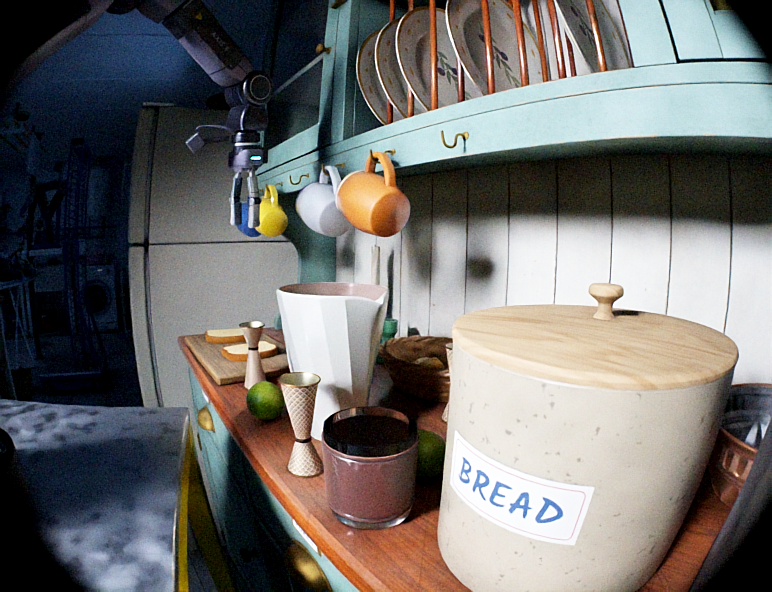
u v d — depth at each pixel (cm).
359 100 64.5
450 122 44.3
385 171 49.2
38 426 35.7
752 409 32.6
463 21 47.1
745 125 18.5
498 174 70.9
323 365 45.2
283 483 38.0
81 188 409.9
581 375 17.6
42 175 364.3
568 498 18.0
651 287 49.2
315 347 44.6
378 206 48.1
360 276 109.1
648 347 19.3
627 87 26.9
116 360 317.6
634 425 16.5
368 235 105.1
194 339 87.2
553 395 18.6
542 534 18.9
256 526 58.7
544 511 18.8
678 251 45.3
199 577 97.1
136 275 95.5
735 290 37.9
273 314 123.5
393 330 83.4
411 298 92.7
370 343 46.6
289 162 80.9
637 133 27.0
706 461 17.7
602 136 29.8
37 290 339.7
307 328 44.2
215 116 104.1
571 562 17.9
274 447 45.7
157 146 94.6
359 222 50.2
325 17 91.3
